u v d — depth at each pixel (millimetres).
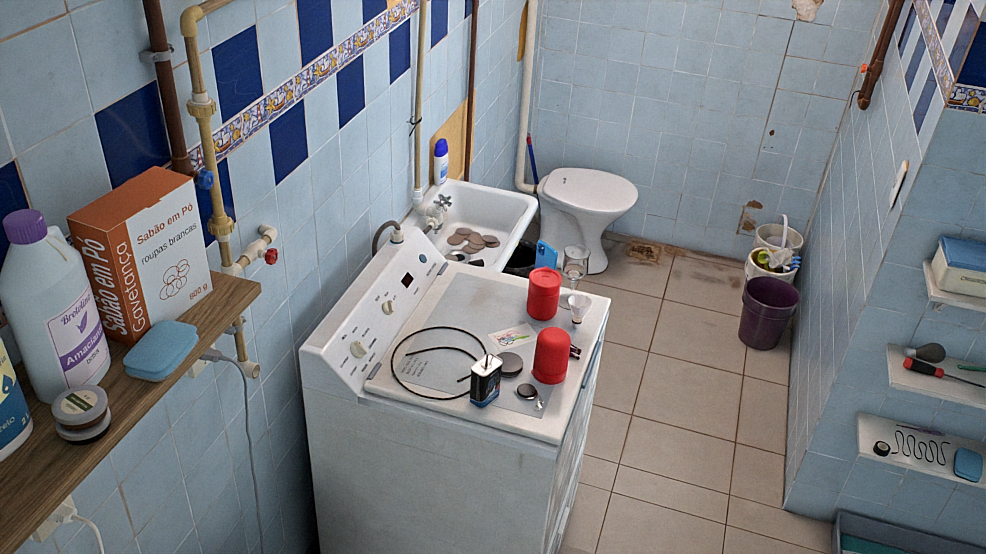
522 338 2127
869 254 2467
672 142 3922
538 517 1995
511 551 2102
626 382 3370
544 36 3830
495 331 2144
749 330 3555
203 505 1820
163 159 1417
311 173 1954
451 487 2032
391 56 2249
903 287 2294
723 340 3628
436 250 2402
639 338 3605
